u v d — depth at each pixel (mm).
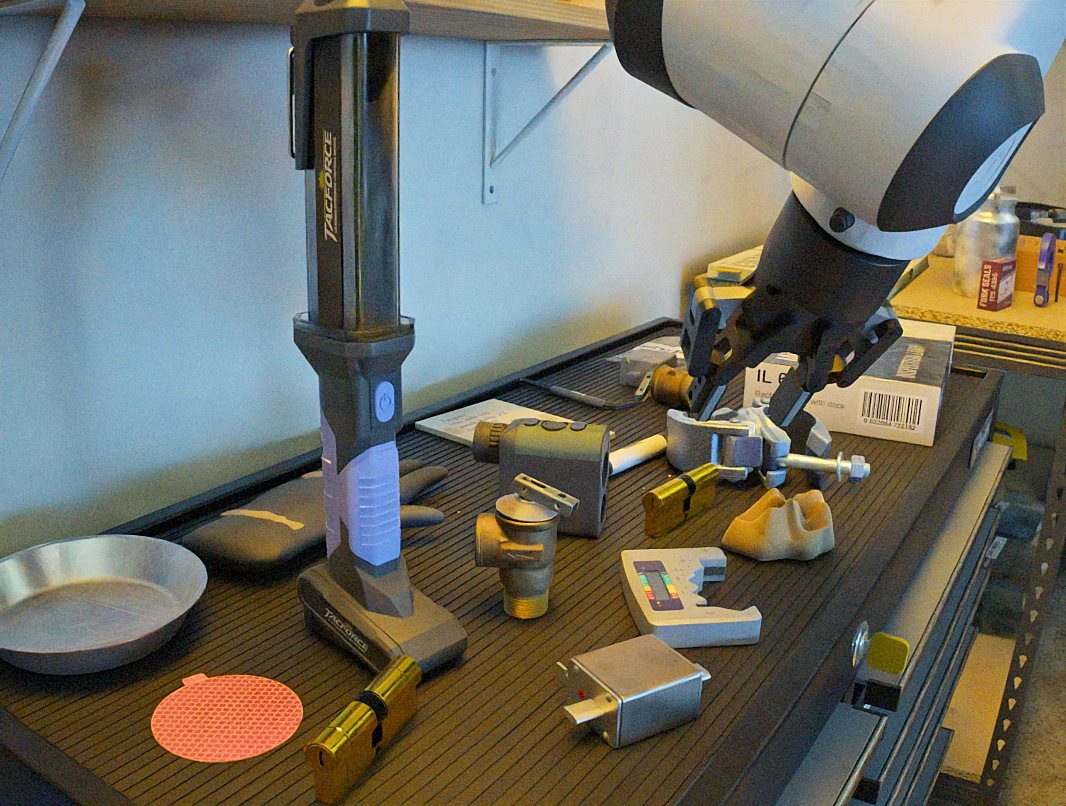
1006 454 1081
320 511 659
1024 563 2143
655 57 399
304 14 450
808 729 542
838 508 753
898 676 644
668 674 474
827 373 606
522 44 992
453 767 447
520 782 438
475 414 937
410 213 959
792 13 356
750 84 374
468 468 820
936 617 722
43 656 473
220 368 791
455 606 595
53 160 625
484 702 498
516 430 687
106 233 674
